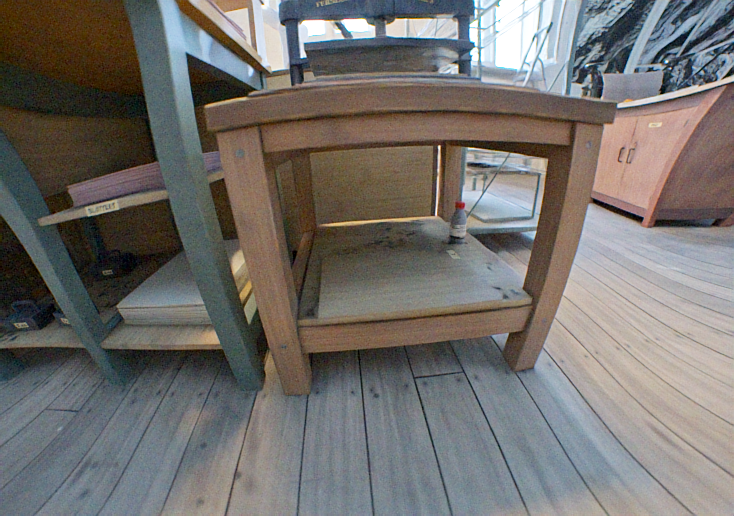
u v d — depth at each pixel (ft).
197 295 2.227
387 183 3.908
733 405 1.536
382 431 1.820
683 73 9.094
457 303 1.763
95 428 1.780
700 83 8.727
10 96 1.365
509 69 9.675
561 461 1.393
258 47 2.518
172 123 1.232
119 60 1.553
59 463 1.512
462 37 2.124
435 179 3.889
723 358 1.868
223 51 1.767
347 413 1.981
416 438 1.742
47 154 1.666
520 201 7.362
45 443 1.644
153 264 3.578
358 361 2.469
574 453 1.416
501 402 1.901
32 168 1.562
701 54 8.718
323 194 3.961
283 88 1.113
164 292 2.317
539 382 2.001
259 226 1.476
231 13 8.526
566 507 1.164
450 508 1.300
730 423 1.443
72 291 1.767
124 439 1.721
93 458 1.553
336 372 2.367
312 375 2.352
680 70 9.164
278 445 1.763
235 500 1.399
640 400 1.629
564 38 8.944
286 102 1.145
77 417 1.860
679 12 8.607
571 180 1.373
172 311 2.152
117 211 3.599
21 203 1.379
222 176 2.193
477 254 2.592
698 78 8.767
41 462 1.522
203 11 1.233
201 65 1.555
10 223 1.411
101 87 1.958
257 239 1.511
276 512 1.344
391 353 2.525
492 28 9.235
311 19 2.088
